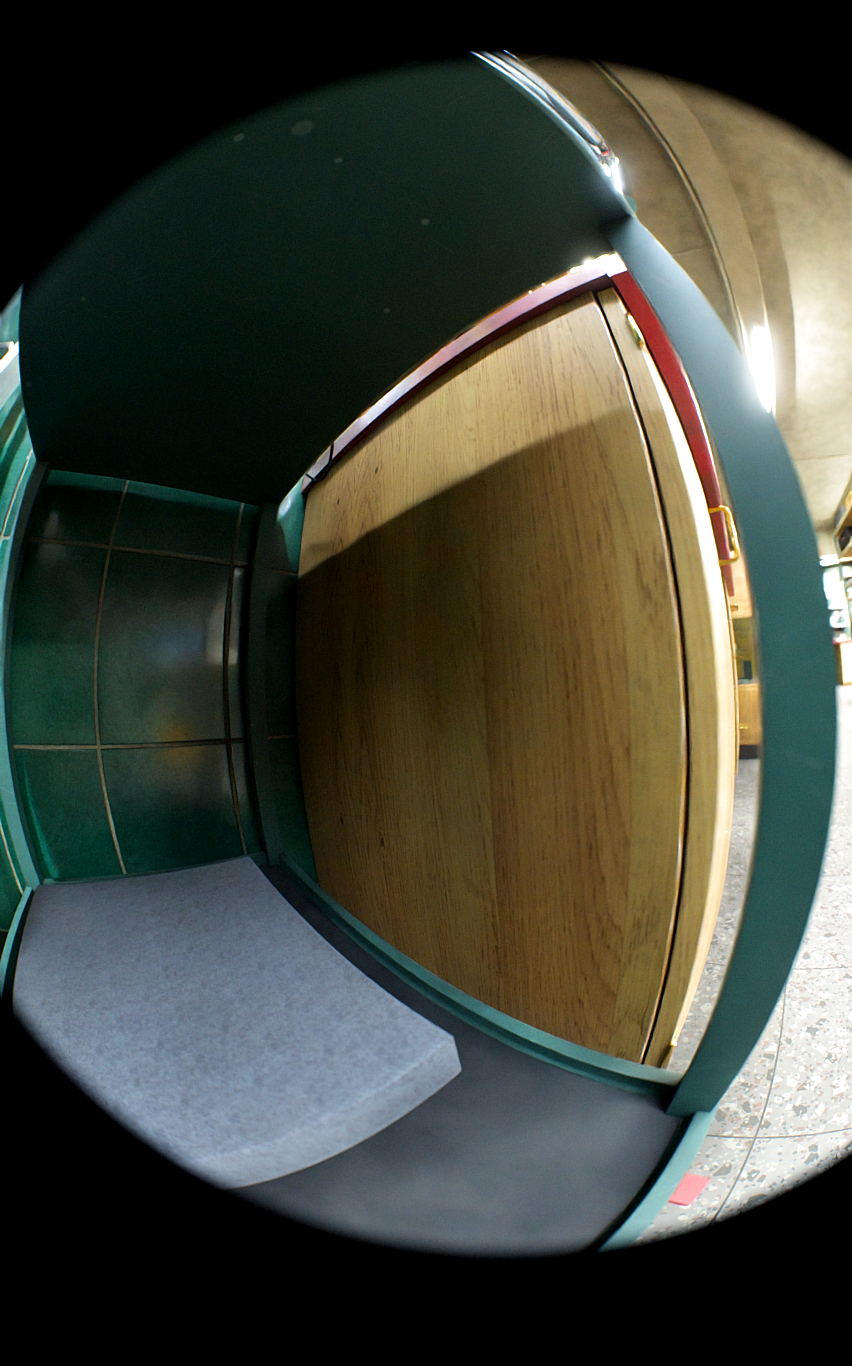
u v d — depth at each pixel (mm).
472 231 123
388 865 342
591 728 212
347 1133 52
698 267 1165
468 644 276
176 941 147
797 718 83
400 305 184
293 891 341
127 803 275
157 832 301
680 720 180
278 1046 92
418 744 310
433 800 296
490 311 200
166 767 333
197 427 251
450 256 143
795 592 84
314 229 95
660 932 171
